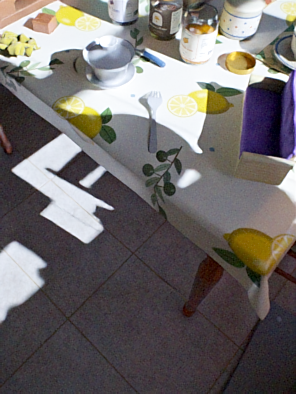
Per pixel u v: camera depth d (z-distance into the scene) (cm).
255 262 52.6
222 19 80.5
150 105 67.8
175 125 66.8
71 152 158.7
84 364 113.1
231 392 109.2
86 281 127.5
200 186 59.6
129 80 69.6
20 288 125.4
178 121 67.4
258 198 58.7
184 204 57.6
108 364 113.3
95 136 64.6
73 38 79.9
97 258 132.4
